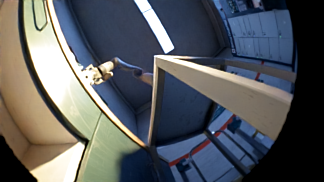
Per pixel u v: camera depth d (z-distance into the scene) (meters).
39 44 0.143
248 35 1.083
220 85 0.069
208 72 0.089
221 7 1.452
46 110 0.116
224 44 2.387
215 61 0.313
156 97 0.295
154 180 0.159
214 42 2.615
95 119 0.218
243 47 1.344
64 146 0.120
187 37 2.459
